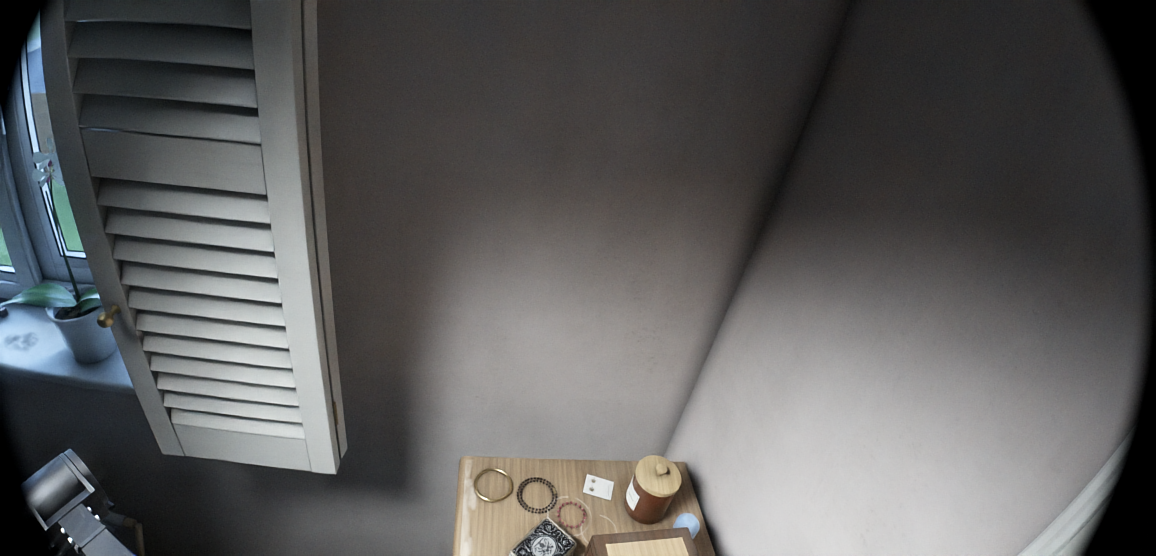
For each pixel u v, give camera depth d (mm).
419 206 793
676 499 967
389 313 898
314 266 634
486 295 898
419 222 808
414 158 750
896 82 593
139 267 611
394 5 635
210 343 684
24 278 964
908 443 530
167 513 1171
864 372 611
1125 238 325
